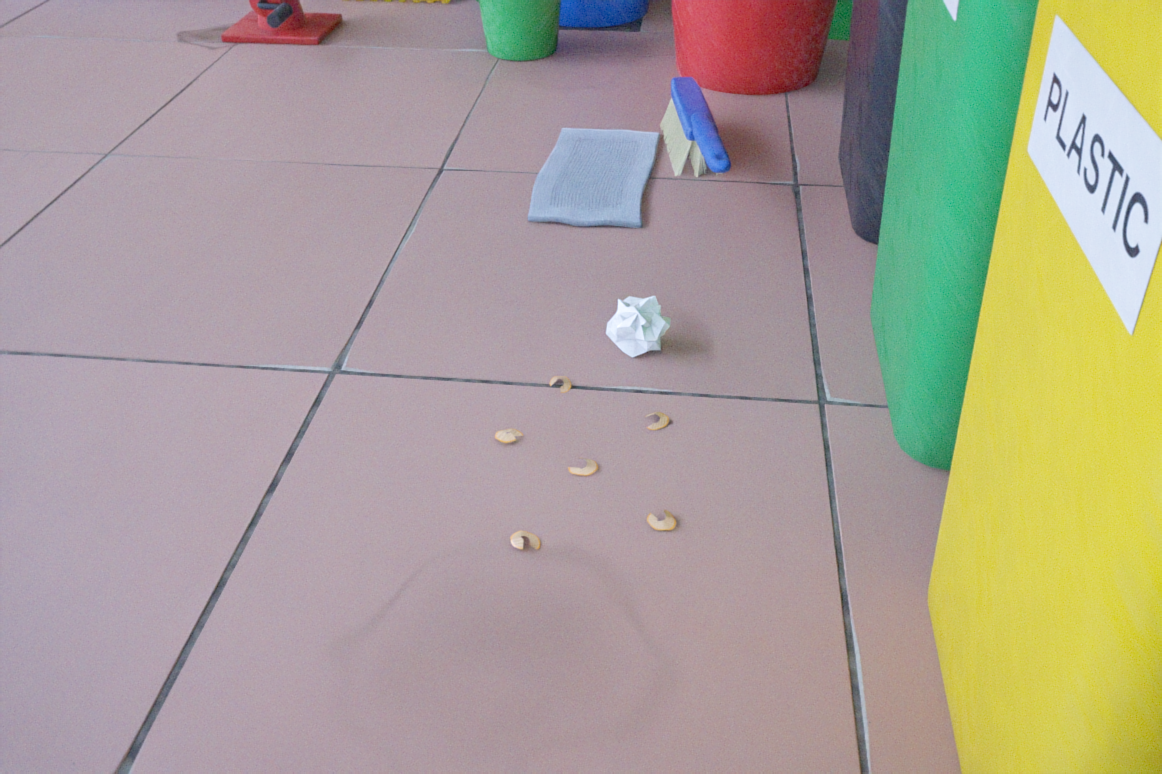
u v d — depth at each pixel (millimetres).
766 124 1283
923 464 765
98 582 676
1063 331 413
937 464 755
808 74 1375
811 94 1363
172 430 803
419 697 602
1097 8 385
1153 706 375
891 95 937
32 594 668
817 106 1329
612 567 684
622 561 688
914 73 742
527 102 1347
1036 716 435
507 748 574
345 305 949
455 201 1118
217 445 788
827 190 1133
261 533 711
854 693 603
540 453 778
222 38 1544
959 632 568
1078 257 398
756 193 1128
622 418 811
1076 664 396
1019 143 480
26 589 672
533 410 820
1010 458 481
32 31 1598
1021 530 461
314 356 883
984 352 532
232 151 1228
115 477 759
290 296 962
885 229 850
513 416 814
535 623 646
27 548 701
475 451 780
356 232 1063
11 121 1308
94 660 625
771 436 792
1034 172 456
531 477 756
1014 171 487
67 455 780
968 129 609
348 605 659
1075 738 410
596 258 1016
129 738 581
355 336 909
